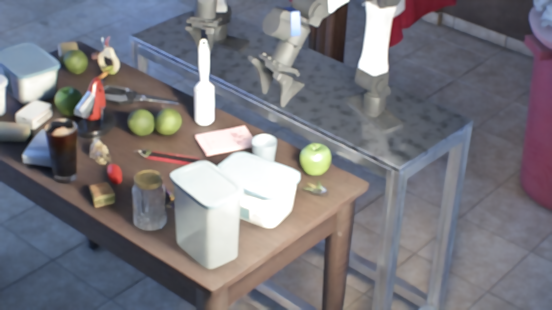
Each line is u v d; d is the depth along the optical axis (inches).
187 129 111.16
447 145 110.17
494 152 166.10
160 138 109.46
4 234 143.96
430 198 154.71
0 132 107.20
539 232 148.44
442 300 126.14
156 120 108.73
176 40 126.15
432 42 198.58
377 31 105.75
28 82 112.51
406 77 186.39
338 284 109.48
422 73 187.88
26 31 196.81
